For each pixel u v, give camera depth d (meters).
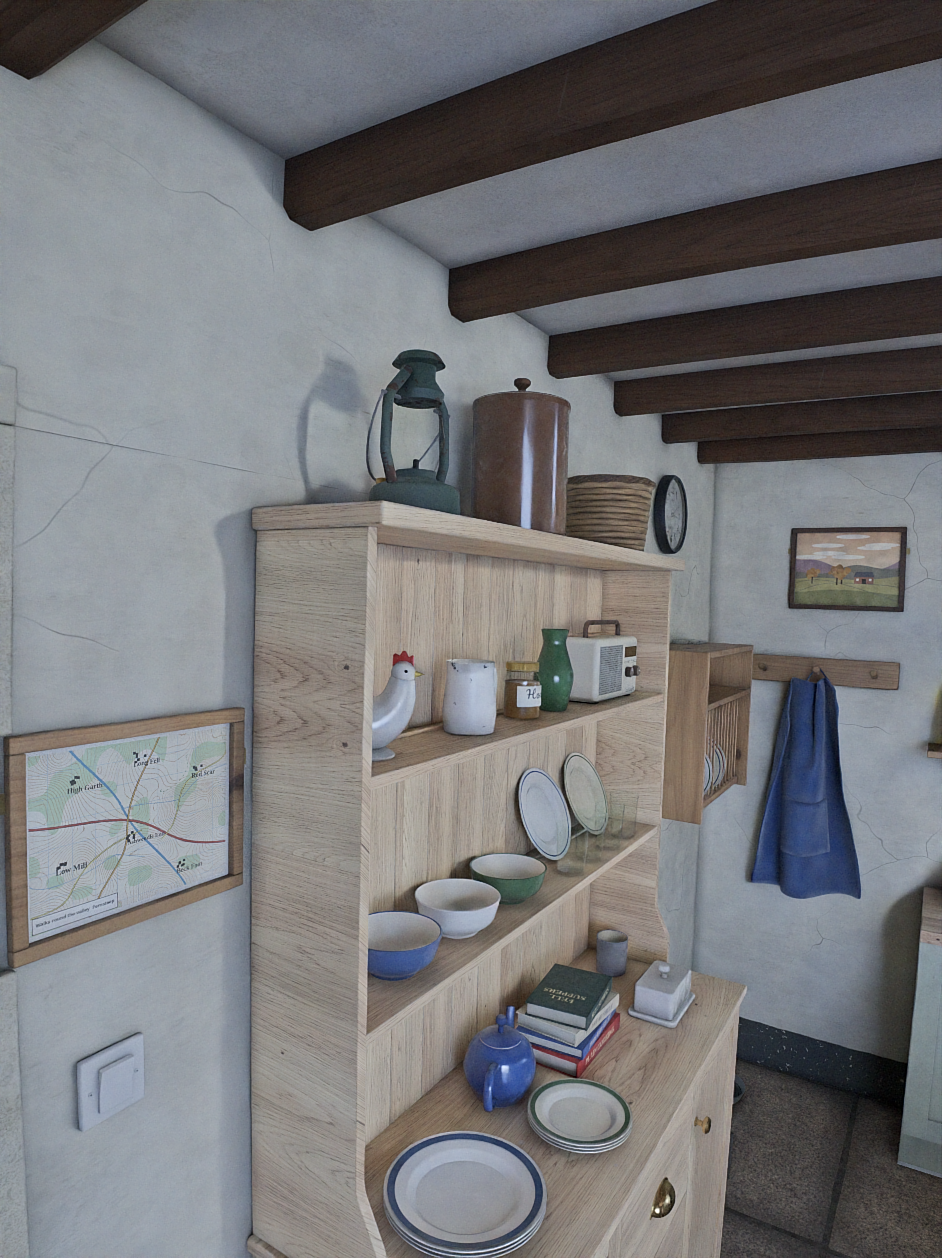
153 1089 0.951
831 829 2.838
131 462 0.892
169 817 0.951
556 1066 1.532
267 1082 1.065
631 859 2.031
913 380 1.742
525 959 1.779
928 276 1.355
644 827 1.973
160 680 0.940
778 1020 2.963
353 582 0.961
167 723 0.932
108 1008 0.895
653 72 0.777
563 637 1.599
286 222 1.071
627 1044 1.631
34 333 0.788
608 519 1.672
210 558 0.995
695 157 1.024
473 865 1.499
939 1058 2.313
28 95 0.760
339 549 0.972
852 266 1.335
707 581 3.032
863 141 0.963
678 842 2.876
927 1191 2.297
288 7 0.768
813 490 2.867
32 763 0.800
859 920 2.801
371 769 1.022
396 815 1.330
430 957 1.143
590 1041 1.550
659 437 2.472
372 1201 1.169
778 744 2.875
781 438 2.681
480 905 1.374
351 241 1.192
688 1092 1.471
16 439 0.777
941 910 2.463
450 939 1.291
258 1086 1.075
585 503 1.687
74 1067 0.858
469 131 0.900
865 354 1.793
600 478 1.659
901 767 2.724
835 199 1.060
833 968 2.854
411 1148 1.244
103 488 0.865
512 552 1.400
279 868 1.041
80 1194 0.864
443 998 1.484
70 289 0.820
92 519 0.856
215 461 0.995
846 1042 2.826
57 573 0.825
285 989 1.040
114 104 0.840
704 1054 1.596
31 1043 0.813
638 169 1.061
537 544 1.265
